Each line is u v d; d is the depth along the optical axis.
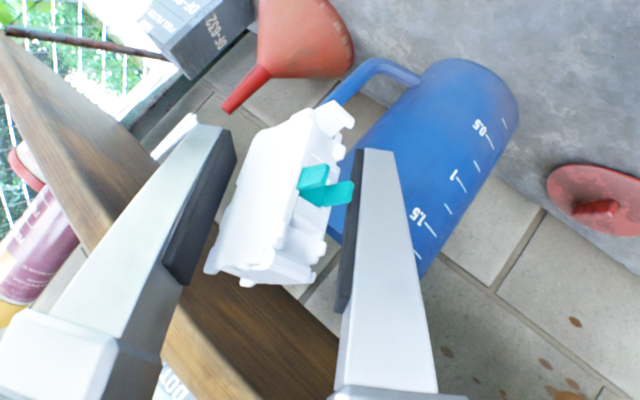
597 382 0.354
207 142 0.064
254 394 0.129
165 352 0.140
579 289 0.397
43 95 0.261
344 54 0.387
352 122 0.062
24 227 0.266
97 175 0.212
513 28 0.220
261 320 0.222
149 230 0.050
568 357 0.374
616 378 0.350
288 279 0.053
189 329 0.142
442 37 0.278
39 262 0.274
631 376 0.346
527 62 0.235
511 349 0.390
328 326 0.439
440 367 0.398
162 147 0.597
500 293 0.416
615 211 0.256
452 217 0.257
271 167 0.061
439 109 0.260
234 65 0.631
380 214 0.056
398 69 0.279
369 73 0.270
